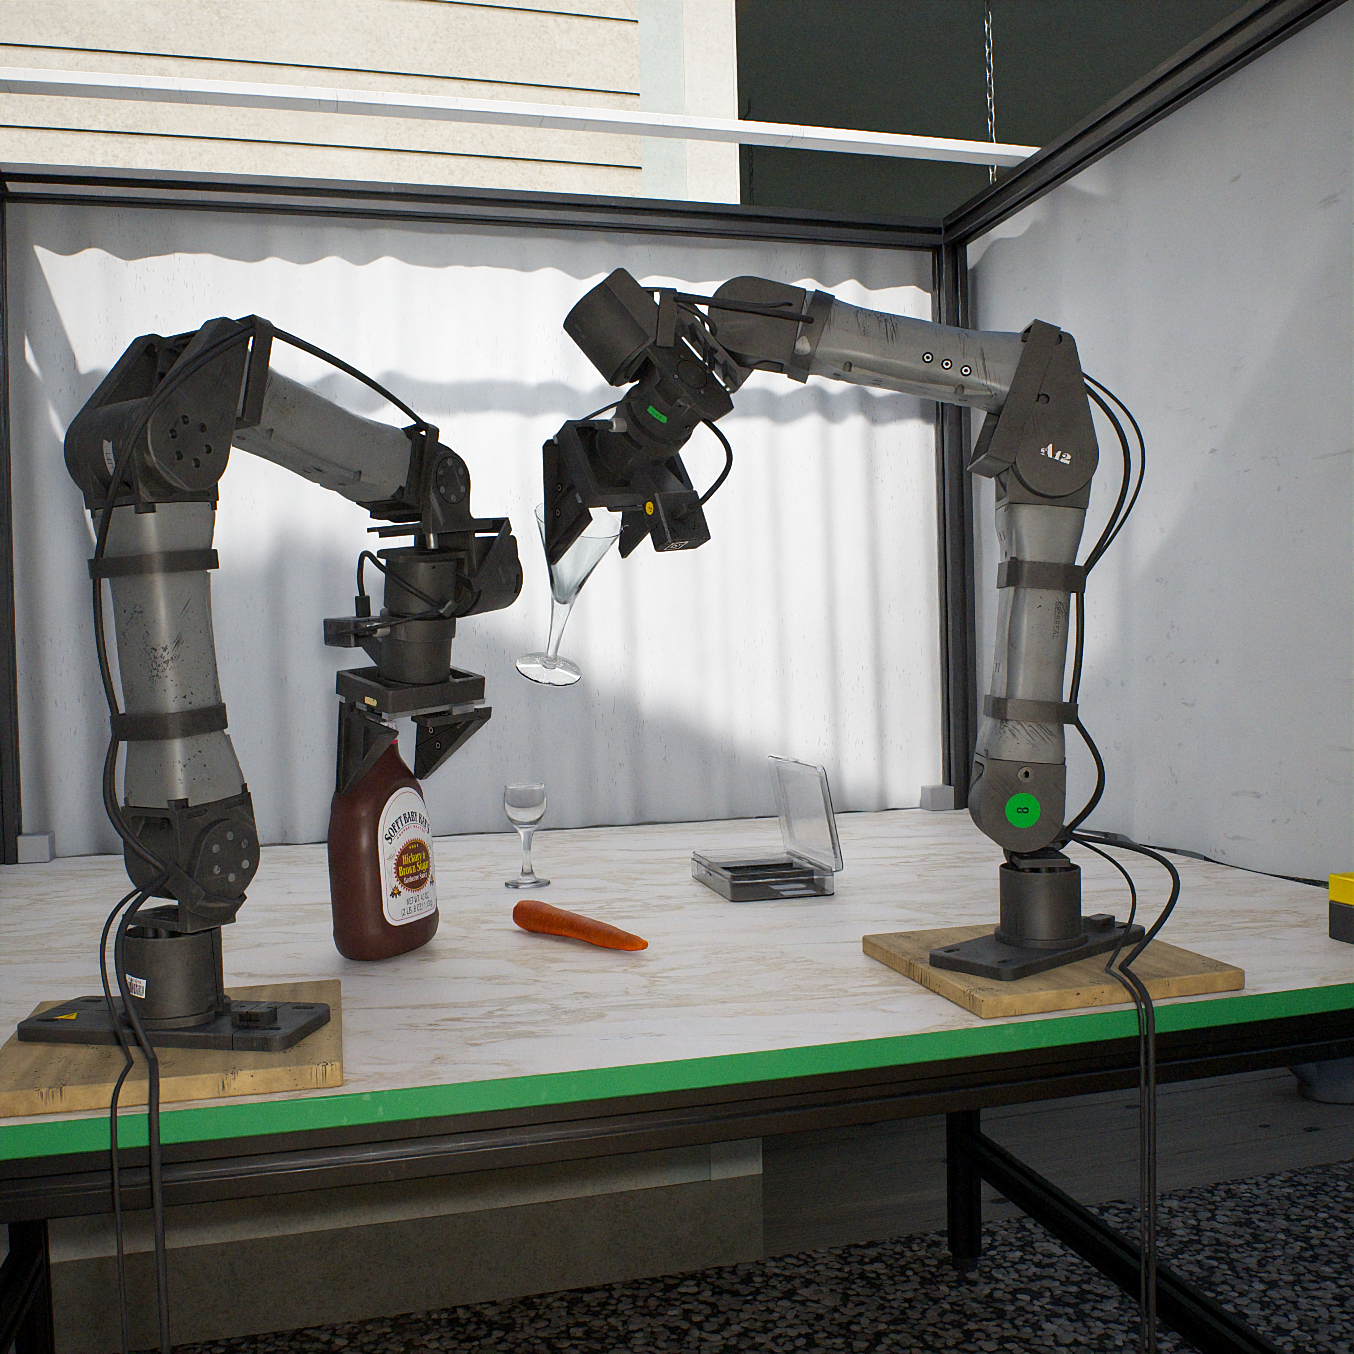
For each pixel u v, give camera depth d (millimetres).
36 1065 768
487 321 1853
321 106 1510
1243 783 1418
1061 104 3670
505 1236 1948
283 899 1377
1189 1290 1478
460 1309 1913
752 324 983
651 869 1518
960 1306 1891
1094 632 1721
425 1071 795
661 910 1276
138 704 824
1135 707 1614
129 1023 811
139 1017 812
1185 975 916
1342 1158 2377
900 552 2023
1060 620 971
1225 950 1049
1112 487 1680
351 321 1808
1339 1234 2069
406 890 1097
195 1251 1829
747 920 1220
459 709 1061
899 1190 2310
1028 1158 2436
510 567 1101
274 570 1790
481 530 1108
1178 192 1513
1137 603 1603
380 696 1016
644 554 1933
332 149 1866
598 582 1912
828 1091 854
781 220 1916
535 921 1169
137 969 813
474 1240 1936
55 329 1711
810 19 3141
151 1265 1813
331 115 1865
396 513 1016
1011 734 971
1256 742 1396
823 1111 843
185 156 1812
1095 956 980
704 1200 2032
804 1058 829
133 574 803
